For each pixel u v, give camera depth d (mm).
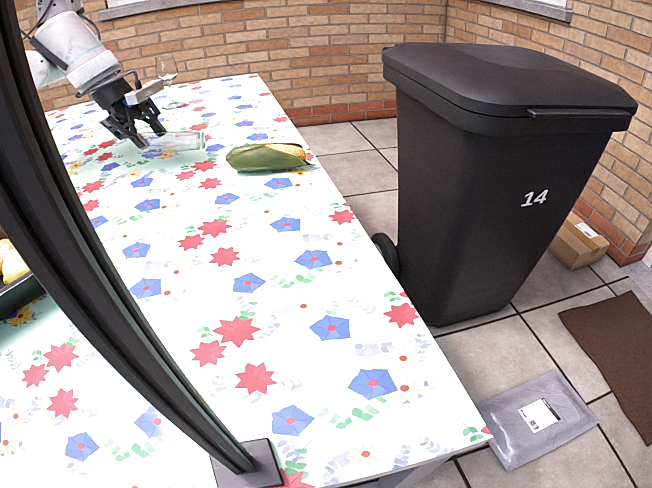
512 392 1098
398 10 2118
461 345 1267
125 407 400
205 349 470
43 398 397
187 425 217
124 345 152
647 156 1248
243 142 895
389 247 1378
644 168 1279
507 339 1273
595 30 1244
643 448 870
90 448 352
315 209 688
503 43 1833
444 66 737
